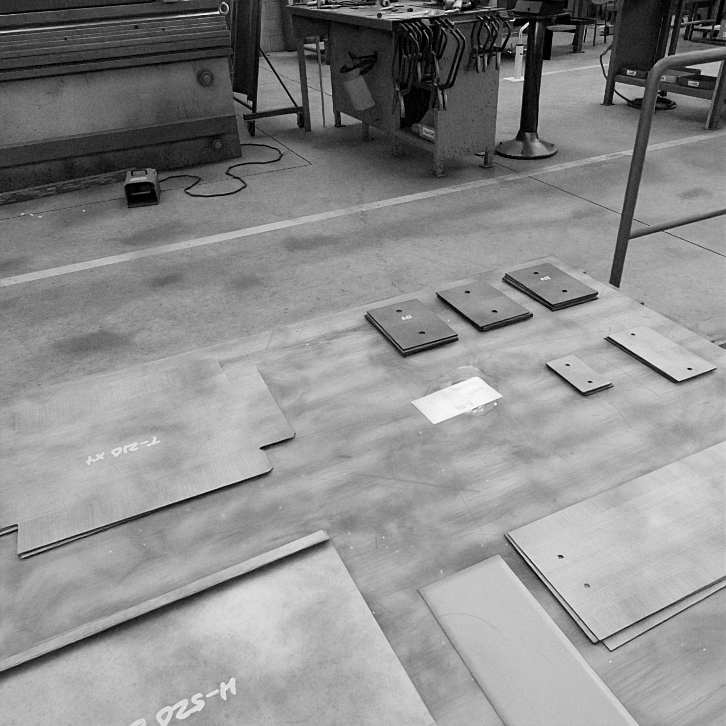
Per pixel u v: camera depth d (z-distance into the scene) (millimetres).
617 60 4909
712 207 3118
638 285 2471
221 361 1041
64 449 862
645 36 4971
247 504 767
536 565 665
